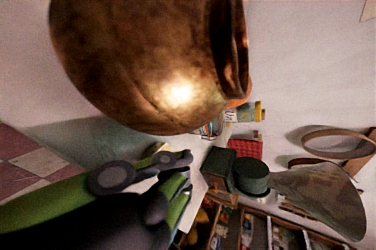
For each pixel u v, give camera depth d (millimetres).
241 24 73
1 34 67
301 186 207
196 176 277
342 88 451
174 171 85
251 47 495
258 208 1614
